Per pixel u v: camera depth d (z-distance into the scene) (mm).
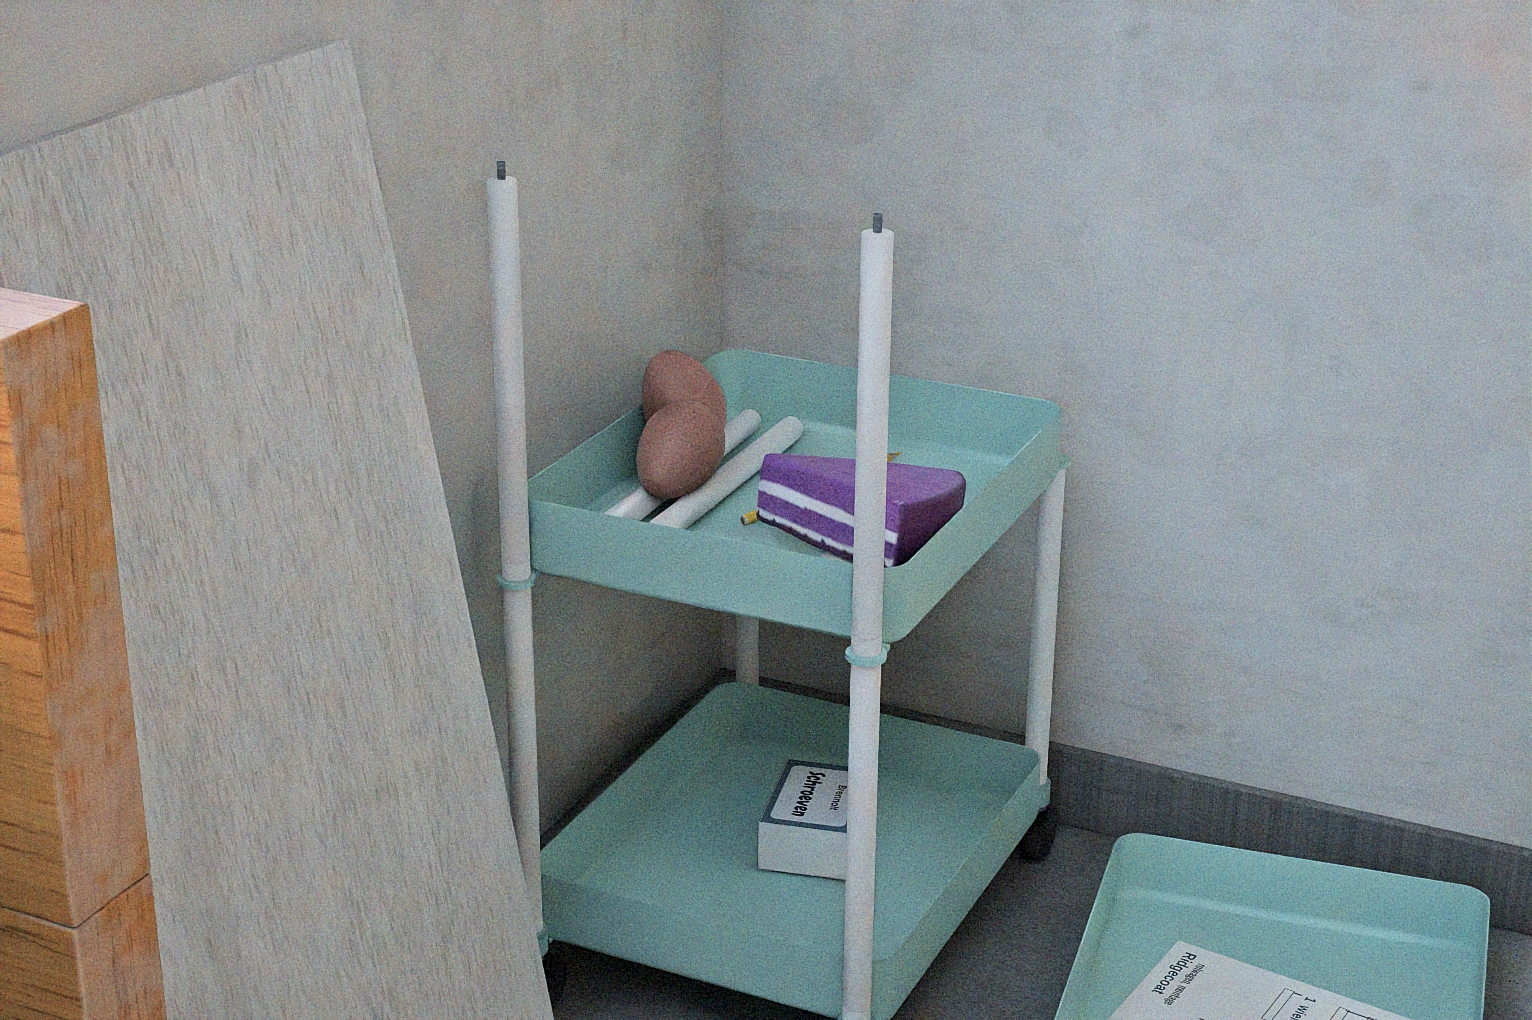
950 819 1883
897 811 1893
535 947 1592
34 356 502
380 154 1482
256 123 1329
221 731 1308
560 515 1585
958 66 1807
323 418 1385
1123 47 1747
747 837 1856
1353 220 1720
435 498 1485
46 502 514
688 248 1896
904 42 1819
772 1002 1761
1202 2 1710
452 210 1569
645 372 1735
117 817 555
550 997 1740
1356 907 1845
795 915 1756
